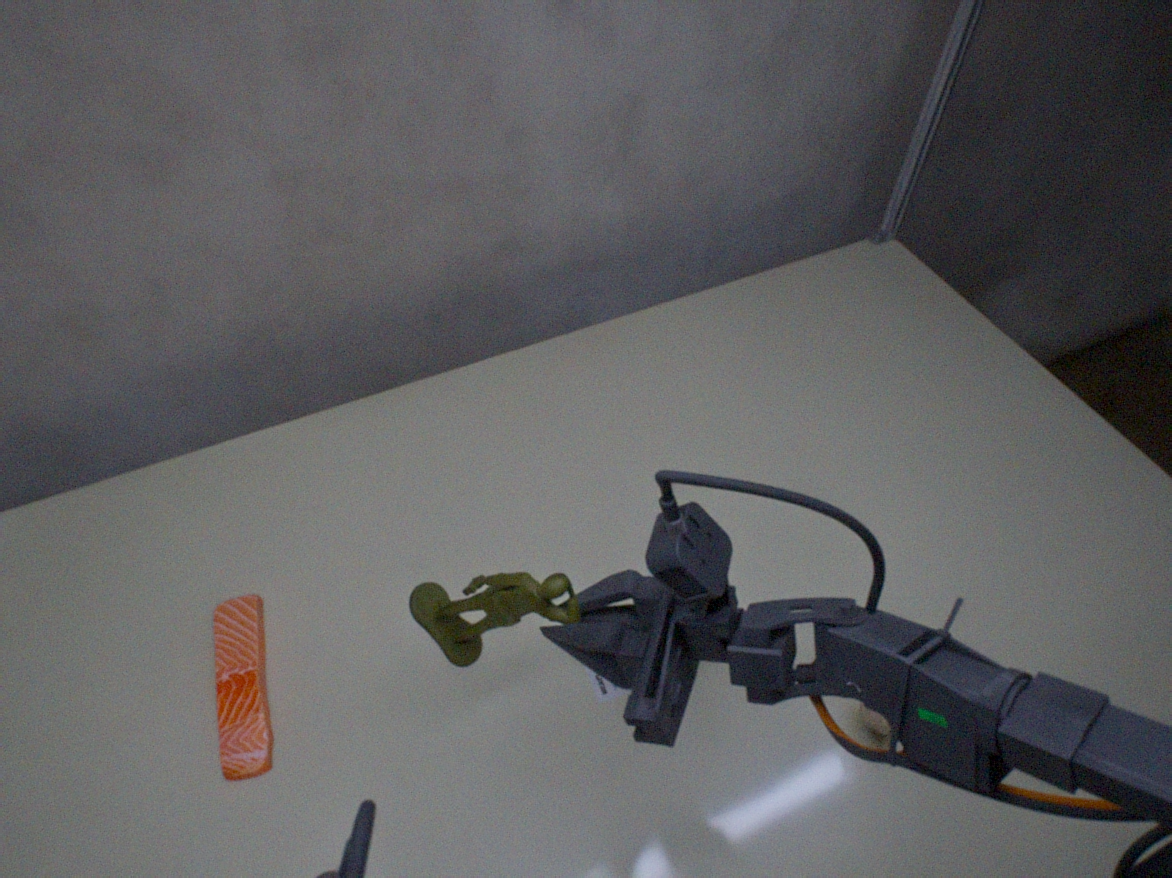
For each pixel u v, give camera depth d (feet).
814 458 3.080
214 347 3.193
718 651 1.731
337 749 2.371
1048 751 1.268
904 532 2.871
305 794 2.290
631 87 3.183
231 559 2.773
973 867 2.189
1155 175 5.515
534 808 2.273
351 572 2.746
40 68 2.283
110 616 2.633
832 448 3.112
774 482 3.005
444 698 2.471
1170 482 3.024
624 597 1.849
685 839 2.226
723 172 3.727
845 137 3.916
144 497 2.933
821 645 1.639
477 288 3.573
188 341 3.122
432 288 3.462
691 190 3.719
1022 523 2.901
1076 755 1.257
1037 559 2.806
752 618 1.647
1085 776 1.250
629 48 3.057
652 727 1.626
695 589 1.554
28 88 2.304
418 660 2.548
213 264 2.939
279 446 3.090
